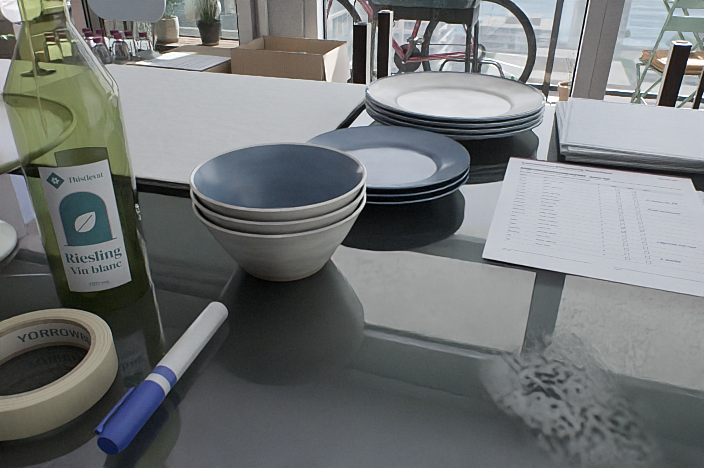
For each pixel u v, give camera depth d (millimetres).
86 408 366
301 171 554
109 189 417
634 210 627
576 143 756
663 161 725
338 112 904
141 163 711
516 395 381
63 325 414
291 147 555
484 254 539
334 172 538
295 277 498
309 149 552
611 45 1988
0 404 339
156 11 2334
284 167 555
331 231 456
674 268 522
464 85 958
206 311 433
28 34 371
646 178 705
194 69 1978
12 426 341
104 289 444
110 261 437
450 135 771
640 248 554
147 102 946
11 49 3446
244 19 2336
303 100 962
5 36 3263
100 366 372
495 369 403
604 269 520
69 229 415
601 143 757
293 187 554
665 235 577
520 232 579
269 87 1036
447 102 887
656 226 594
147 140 785
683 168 721
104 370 377
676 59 1575
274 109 917
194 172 489
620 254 544
